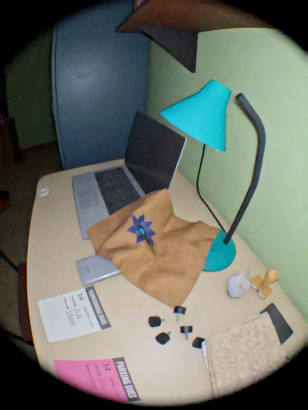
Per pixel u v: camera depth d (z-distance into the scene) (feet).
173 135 1.495
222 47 1.179
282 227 1.185
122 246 1.320
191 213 1.849
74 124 2.712
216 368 0.697
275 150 1.117
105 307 1.066
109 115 2.885
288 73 0.766
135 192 1.985
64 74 2.110
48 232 1.528
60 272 1.228
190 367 0.750
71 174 2.328
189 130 0.735
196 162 2.146
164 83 2.341
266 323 0.866
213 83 0.714
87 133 2.911
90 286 1.176
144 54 2.406
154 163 1.770
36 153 8.696
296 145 0.935
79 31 1.710
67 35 1.671
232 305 1.099
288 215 1.117
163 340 0.857
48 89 7.395
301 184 0.968
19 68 5.639
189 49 1.458
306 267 0.969
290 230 1.112
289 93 0.837
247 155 1.396
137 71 2.573
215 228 1.586
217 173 1.832
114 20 1.791
